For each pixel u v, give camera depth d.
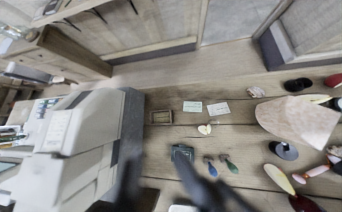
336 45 0.731
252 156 0.242
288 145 0.214
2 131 0.454
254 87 0.262
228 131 0.269
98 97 0.177
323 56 0.816
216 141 0.269
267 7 1.352
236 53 1.273
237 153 0.250
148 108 0.346
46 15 0.727
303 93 0.253
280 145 0.216
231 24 1.413
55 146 0.139
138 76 1.553
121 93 0.241
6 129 0.468
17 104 0.546
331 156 0.202
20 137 0.229
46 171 0.123
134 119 0.273
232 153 0.253
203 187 0.055
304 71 0.266
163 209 0.254
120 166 0.208
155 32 1.113
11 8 0.820
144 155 0.304
